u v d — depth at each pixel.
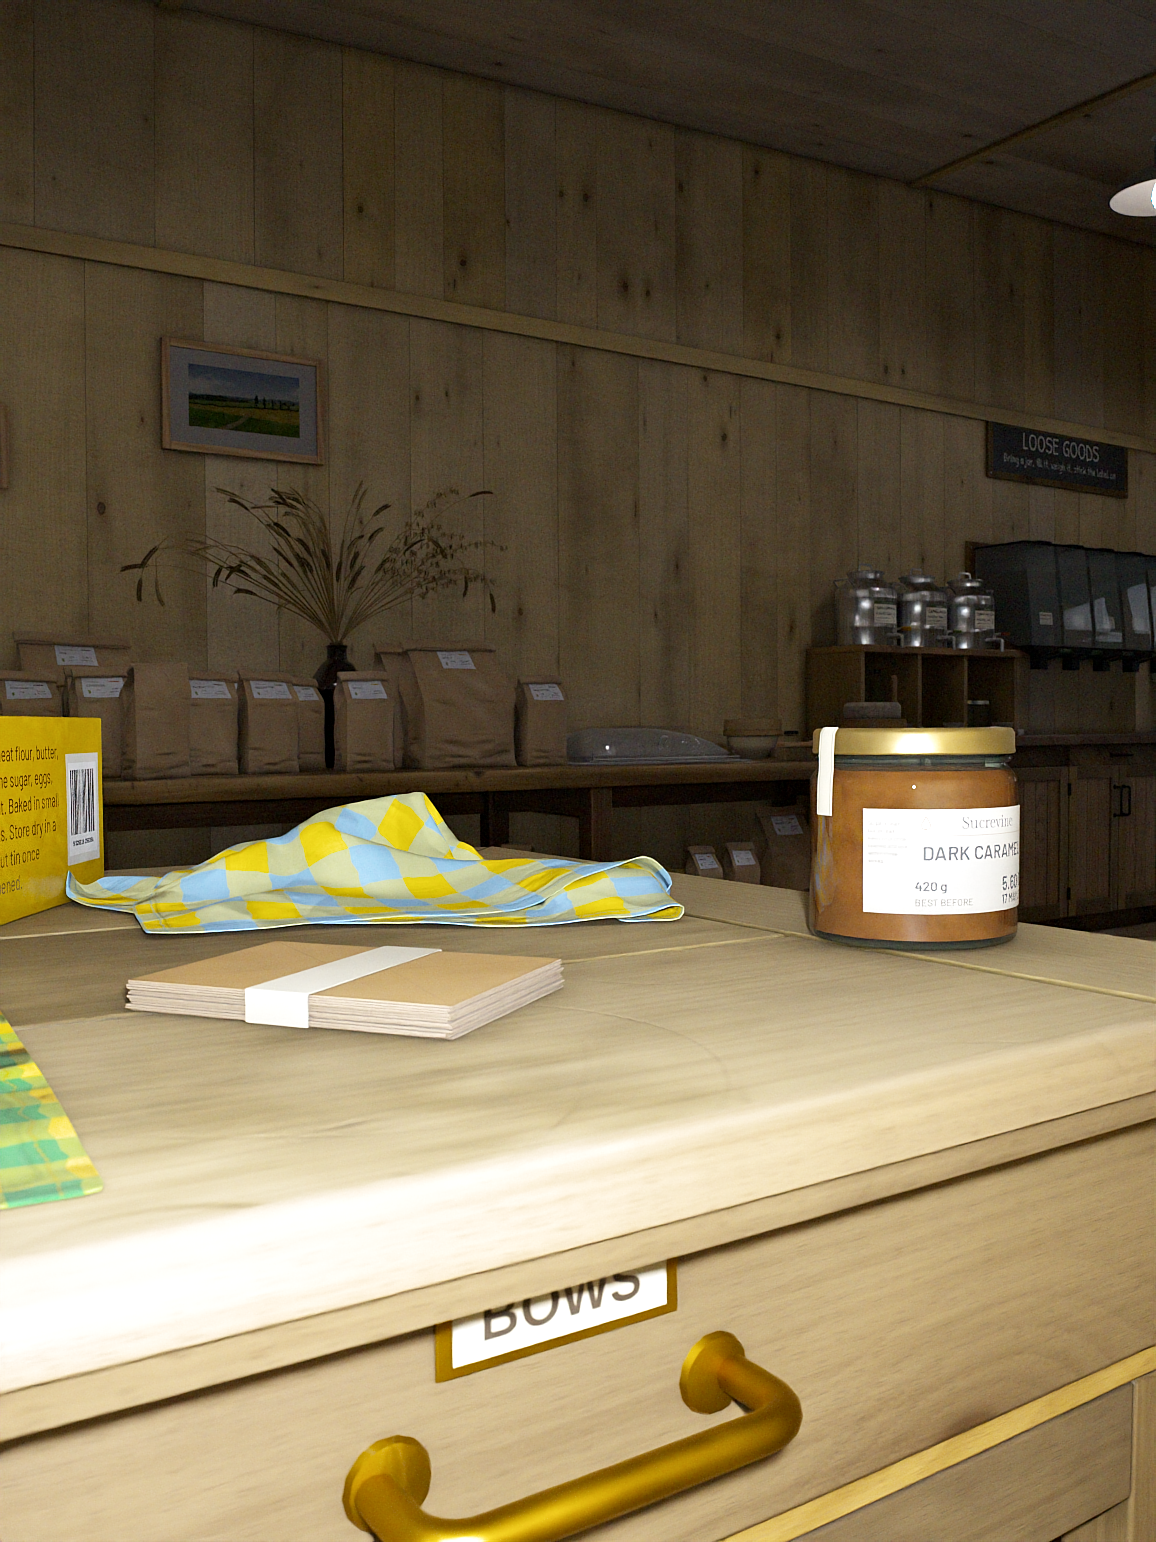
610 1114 0.301
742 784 5.014
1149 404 6.569
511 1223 0.258
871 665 5.461
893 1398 0.377
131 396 3.853
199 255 3.950
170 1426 0.262
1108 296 6.369
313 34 4.101
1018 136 5.099
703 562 5.036
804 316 5.286
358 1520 0.283
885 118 4.926
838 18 4.152
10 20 3.634
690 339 4.974
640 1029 0.385
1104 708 6.422
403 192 4.311
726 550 5.096
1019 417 5.994
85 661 3.690
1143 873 5.709
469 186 4.444
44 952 0.523
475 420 4.482
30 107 3.672
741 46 4.316
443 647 4.019
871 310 5.490
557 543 4.675
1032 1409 0.422
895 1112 0.318
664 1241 0.285
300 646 4.162
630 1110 0.304
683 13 4.083
